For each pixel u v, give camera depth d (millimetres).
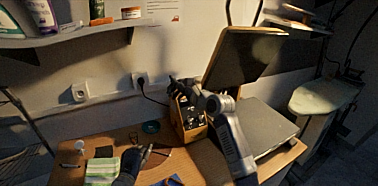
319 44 1579
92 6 517
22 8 486
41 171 808
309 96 1092
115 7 656
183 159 764
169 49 877
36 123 683
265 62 838
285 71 1439
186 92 552
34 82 604
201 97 496
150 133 887
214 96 452
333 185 1261
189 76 1000
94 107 827
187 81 440
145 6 716
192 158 770
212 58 701
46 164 804
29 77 585
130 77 851
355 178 1318
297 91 1160
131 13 565
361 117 1503
